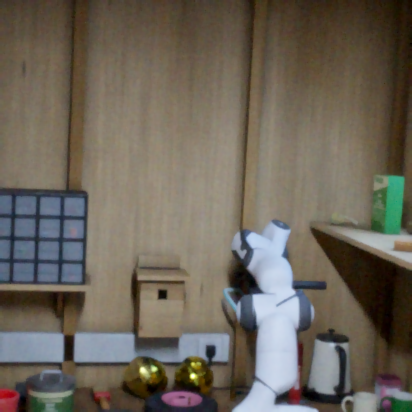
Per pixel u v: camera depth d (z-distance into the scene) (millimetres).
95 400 2777
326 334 2961
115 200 2925
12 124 2837
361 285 3119
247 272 2867
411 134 2984
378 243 2483
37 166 2866
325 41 2996
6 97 2824
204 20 2913
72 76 2817
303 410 2195
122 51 2875
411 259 2195
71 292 2893
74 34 2803
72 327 2906
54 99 2852
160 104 2917
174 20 2895
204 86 2937
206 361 2892
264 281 2385
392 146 3052
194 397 2733
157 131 2925
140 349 2957
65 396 2485
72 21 2835
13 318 2906
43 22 2819
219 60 2937
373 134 3064
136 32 2876
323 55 3000
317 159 3037
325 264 3085
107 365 2982
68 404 2498
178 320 2820
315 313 3099
